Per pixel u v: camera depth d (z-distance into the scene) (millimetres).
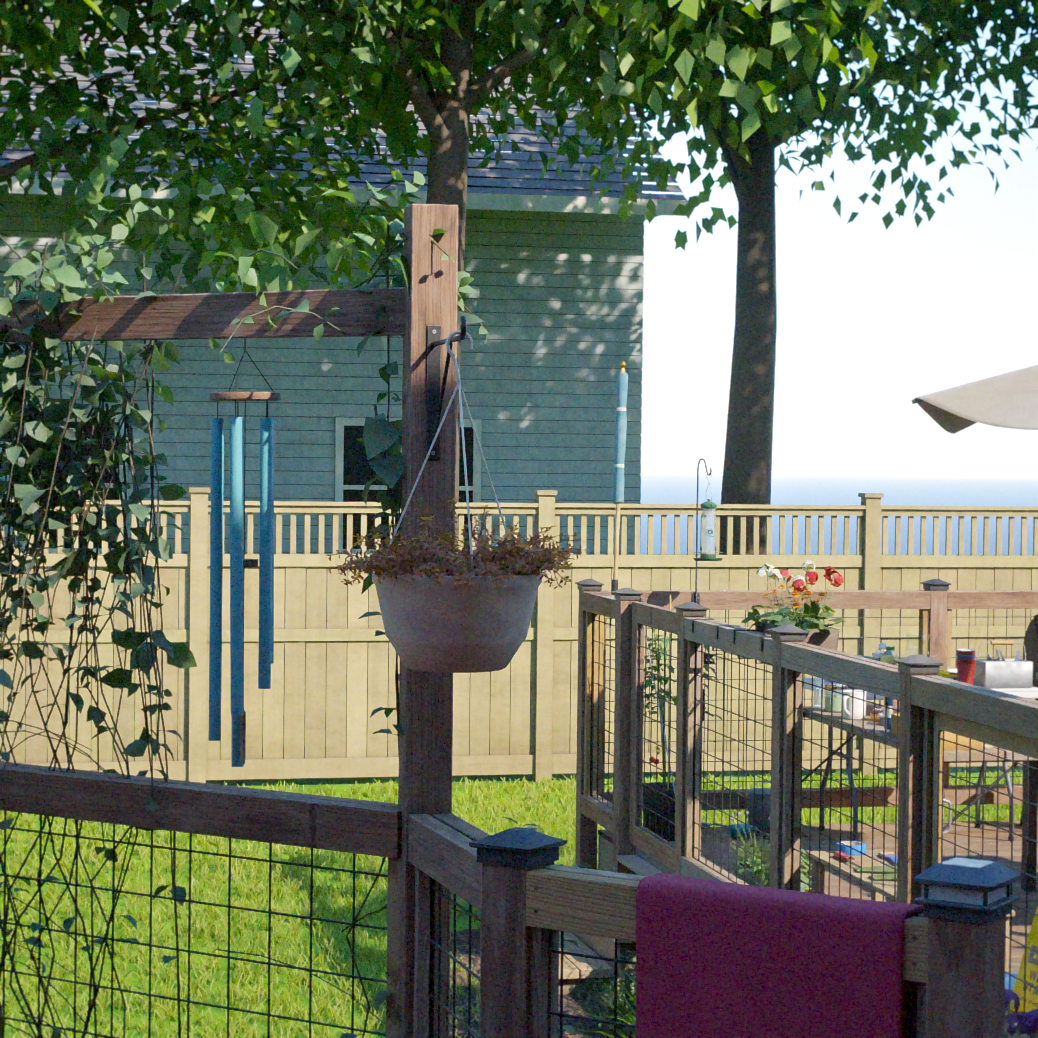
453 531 4410
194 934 10926
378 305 4472
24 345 4996
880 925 3481
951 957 3426
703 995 3648
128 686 4984
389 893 4473
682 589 16311
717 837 11288
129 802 4792
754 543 16409
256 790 4695
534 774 16129
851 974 3509
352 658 15842
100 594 15476
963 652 11143
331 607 15802
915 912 3502
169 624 15576
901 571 16649
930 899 3439
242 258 4623
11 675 15373
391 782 15572
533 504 16029
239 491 4612
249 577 15677
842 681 7888
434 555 4088
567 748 16176
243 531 4724
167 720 15593
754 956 3597
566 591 16139
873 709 8165
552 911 3800
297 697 15768
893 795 11805
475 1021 9226
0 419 4964
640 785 10674
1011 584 16823
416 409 4388
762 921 3588
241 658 4624
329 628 15804
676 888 3677
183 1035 8814
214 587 4661
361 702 15865
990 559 16762
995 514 16759
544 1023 3845
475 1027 9132
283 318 4591
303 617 15759
